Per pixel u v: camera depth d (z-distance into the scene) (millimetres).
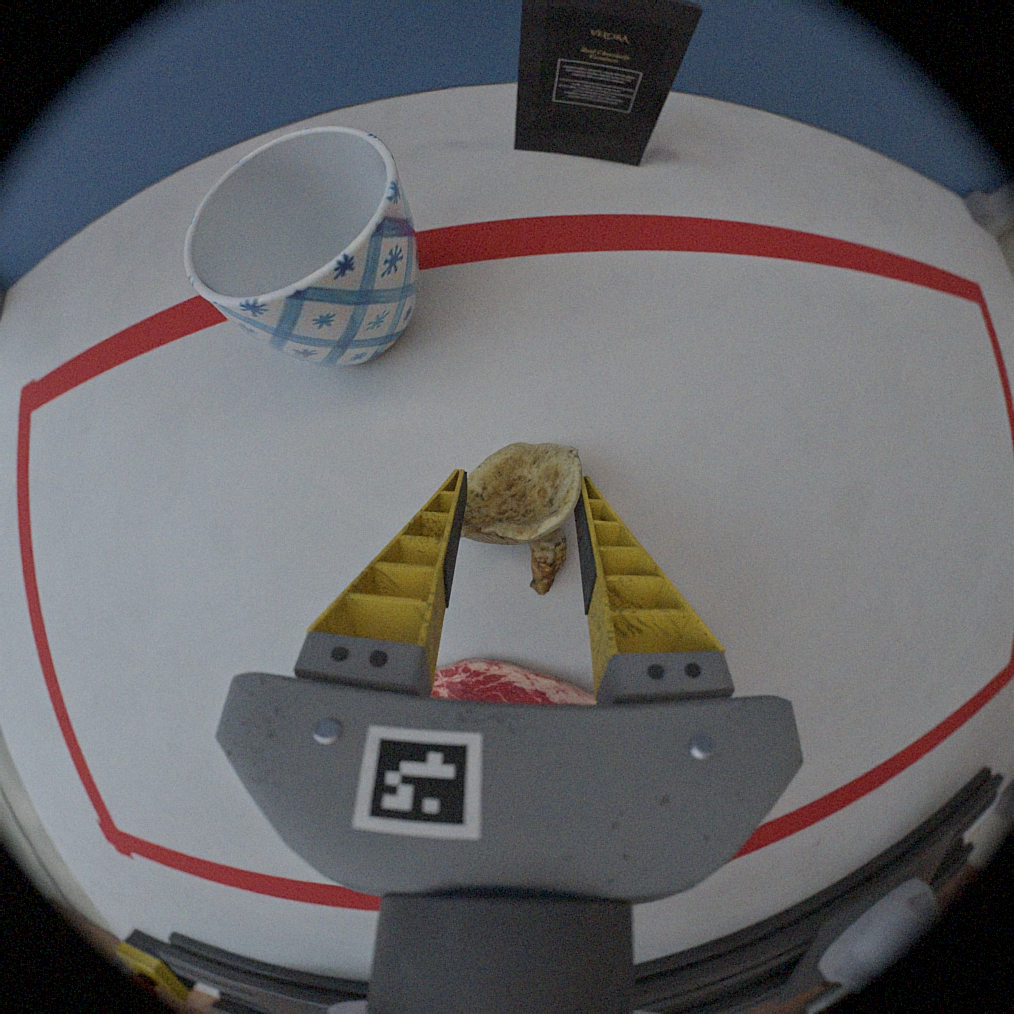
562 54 141
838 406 222
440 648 214
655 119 178
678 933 209
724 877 211
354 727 81
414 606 121
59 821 199
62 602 210
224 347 217
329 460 216
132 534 213
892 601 219
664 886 55
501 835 64
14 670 205
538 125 199
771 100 216
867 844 213
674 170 225
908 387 224
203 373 216
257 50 142
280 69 167
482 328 219
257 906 204
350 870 57
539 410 219
